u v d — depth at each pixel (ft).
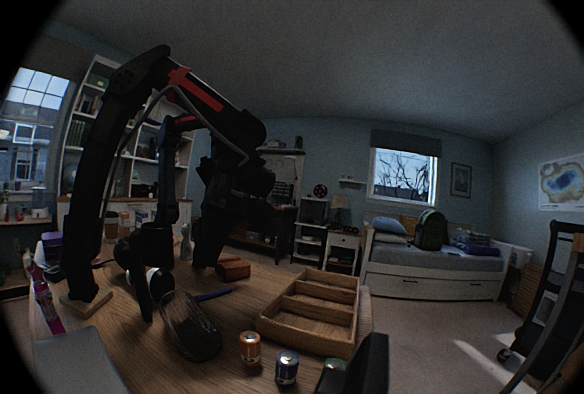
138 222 1.730
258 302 1.096
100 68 1.910
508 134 4.848
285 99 7.939
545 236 2.700
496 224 6.287
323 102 7.878
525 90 2.033
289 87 6.816
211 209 0.713
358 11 2.549
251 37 3.781
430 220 5.599
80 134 2.087
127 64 0.412
